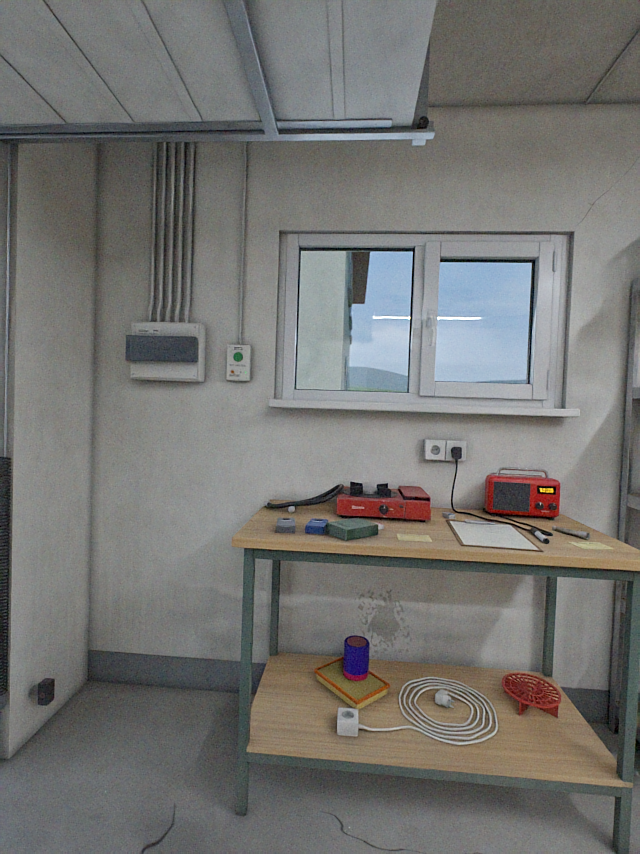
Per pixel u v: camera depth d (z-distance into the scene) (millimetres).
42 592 1641
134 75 1134
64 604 1772
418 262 1823
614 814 1265
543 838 1285
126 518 1921
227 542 1890
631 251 1735
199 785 1426
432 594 1829
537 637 1801
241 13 920
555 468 1779
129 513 1920
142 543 1919
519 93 1691
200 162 1856
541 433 1779
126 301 1896
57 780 1426
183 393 1888
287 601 1876
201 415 1884
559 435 1774
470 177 1775
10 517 1482
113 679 1942
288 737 1358
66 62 1099
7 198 1447
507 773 1260
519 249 1770
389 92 1162
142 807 1340
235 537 1273
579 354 1760
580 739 1394
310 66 1085
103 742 1595
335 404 1719
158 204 1875
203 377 1856
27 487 1545
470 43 1475
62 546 1746
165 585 1916
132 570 1925
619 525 1744
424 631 1836
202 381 1853
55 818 1294
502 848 1251
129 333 1899
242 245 1835
